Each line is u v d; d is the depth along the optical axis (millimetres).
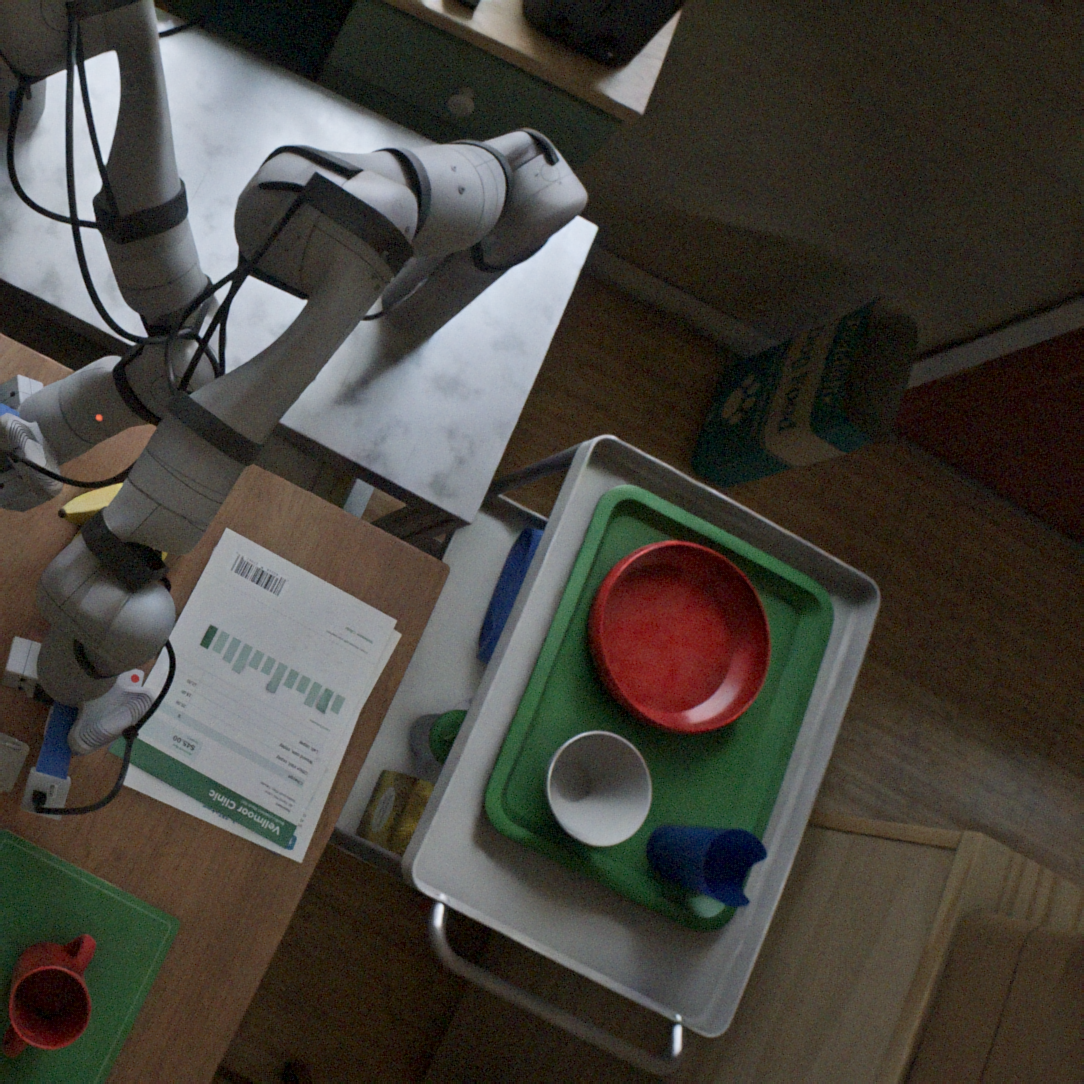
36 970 876
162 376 780
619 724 1014
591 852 987
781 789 1003
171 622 692
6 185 1228
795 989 977
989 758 1734
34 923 974
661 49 1126
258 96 1255
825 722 1008
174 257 727
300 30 1428
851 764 1734
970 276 1414
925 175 1307
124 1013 957
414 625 1039
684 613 1031
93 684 793
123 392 816
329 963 1669
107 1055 949
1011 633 1782
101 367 850
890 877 933
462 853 992
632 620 1029
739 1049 1006
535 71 1134
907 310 1553
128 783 1005
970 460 1790
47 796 812
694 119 1459
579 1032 908
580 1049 1253
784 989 991
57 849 994
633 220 1735
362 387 1178
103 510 700
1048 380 1499
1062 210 1218
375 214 587
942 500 1836
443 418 1171
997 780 1726
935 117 1218
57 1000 956
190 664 1028
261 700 1021
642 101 1111
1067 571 1807
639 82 1116
